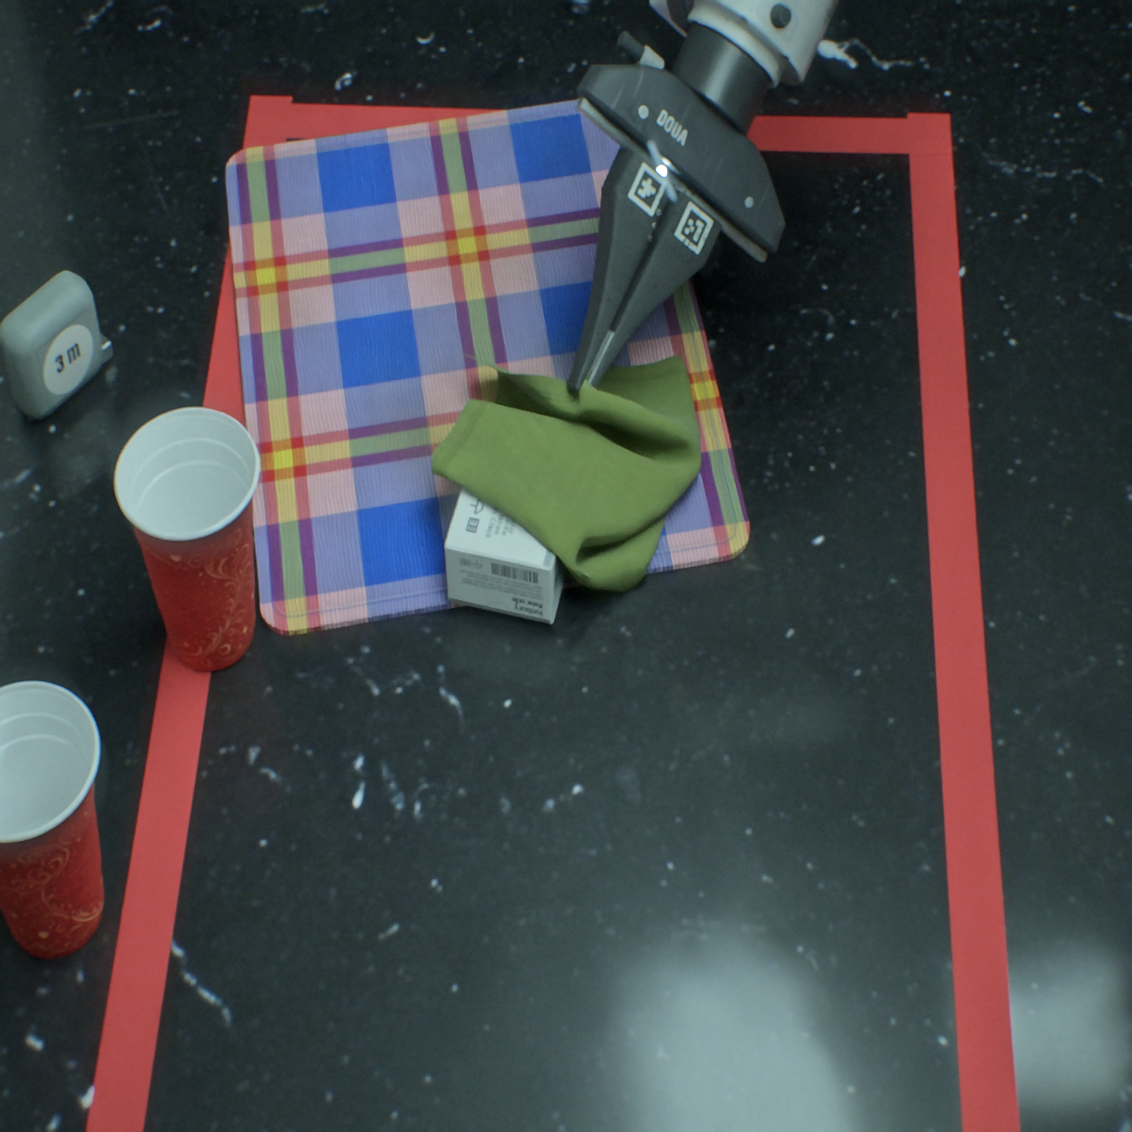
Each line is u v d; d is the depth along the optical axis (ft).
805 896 4.088
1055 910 4.065
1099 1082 3.881
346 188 5.102
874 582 4.479
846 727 4.289
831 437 4.690
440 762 4.260
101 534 4.579
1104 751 4.251
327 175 5.126
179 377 4.812
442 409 4.731
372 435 4.694
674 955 4.025
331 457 4.663
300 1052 3.934
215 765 4.266
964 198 5.071
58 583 4.512
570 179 5.107
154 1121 3.869
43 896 3.900
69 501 4.628
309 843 4.167
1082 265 4.949
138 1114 3.876
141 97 5.299
